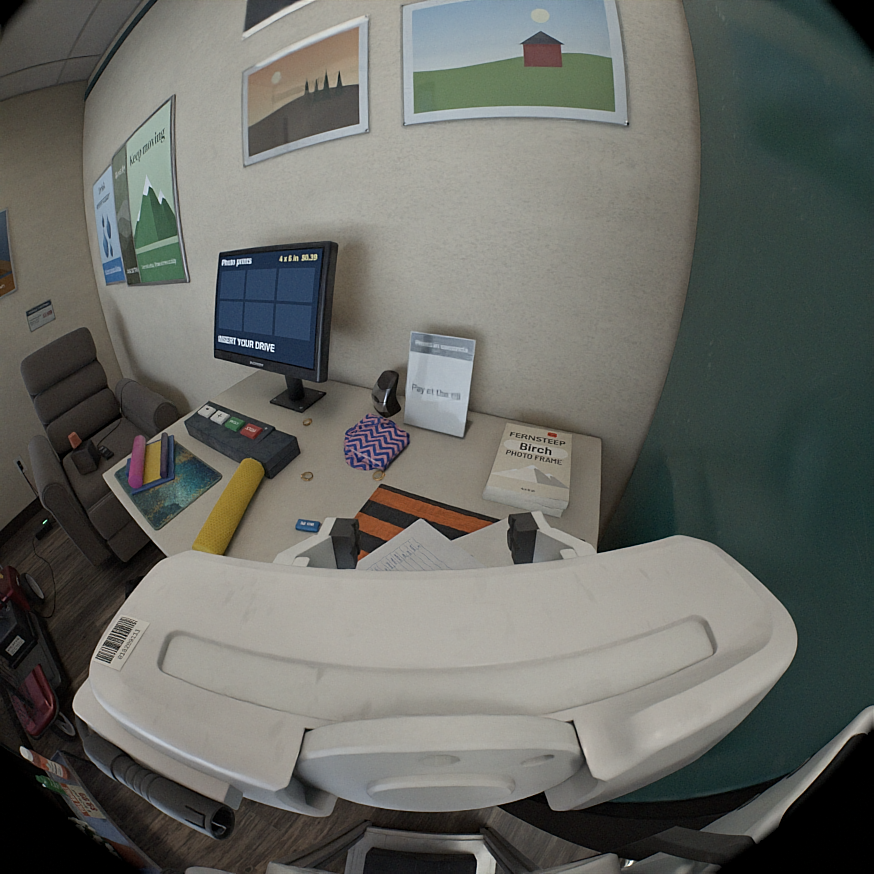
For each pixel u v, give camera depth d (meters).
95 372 1.381
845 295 0.093
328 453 0.665
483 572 0.095
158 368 1.511
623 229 0.493
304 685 0.056
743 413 0.234
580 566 0.091
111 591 1.009
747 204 0.219
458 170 0.562
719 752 0.071
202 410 0.712
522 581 0.089
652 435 0.533
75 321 1.507
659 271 0.496
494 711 0.050
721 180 0.273
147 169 0.883
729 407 0.265
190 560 0.091
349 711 0.050
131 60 0.661
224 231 0.867
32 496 1.212
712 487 0.268
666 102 0.346
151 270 1.129
